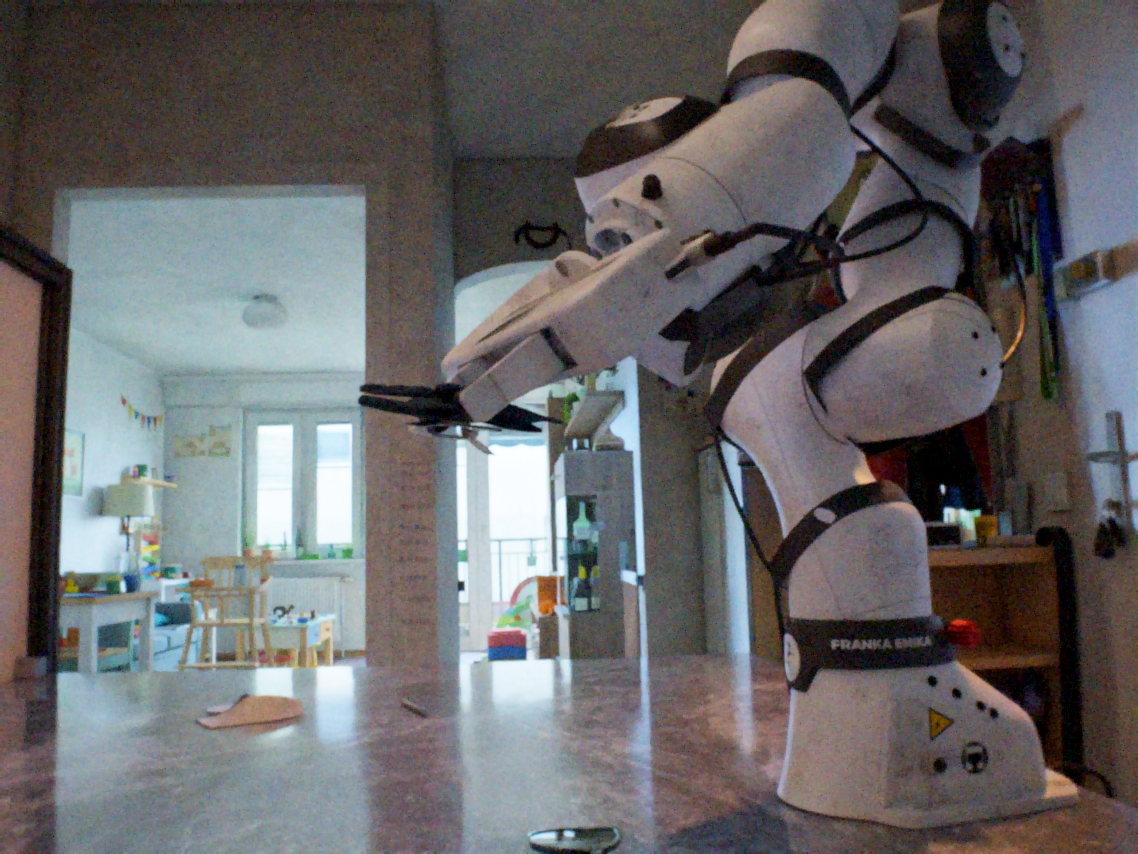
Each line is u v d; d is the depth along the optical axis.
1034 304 2.019
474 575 8.628
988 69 0.784
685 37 3.064
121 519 7.490
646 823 0.670
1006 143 1.947
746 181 0.517
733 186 0.509
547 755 0.906
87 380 6.904
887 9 0.766
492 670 1.572
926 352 0.654
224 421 8.575
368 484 2.610
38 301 1.669
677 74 3.310
